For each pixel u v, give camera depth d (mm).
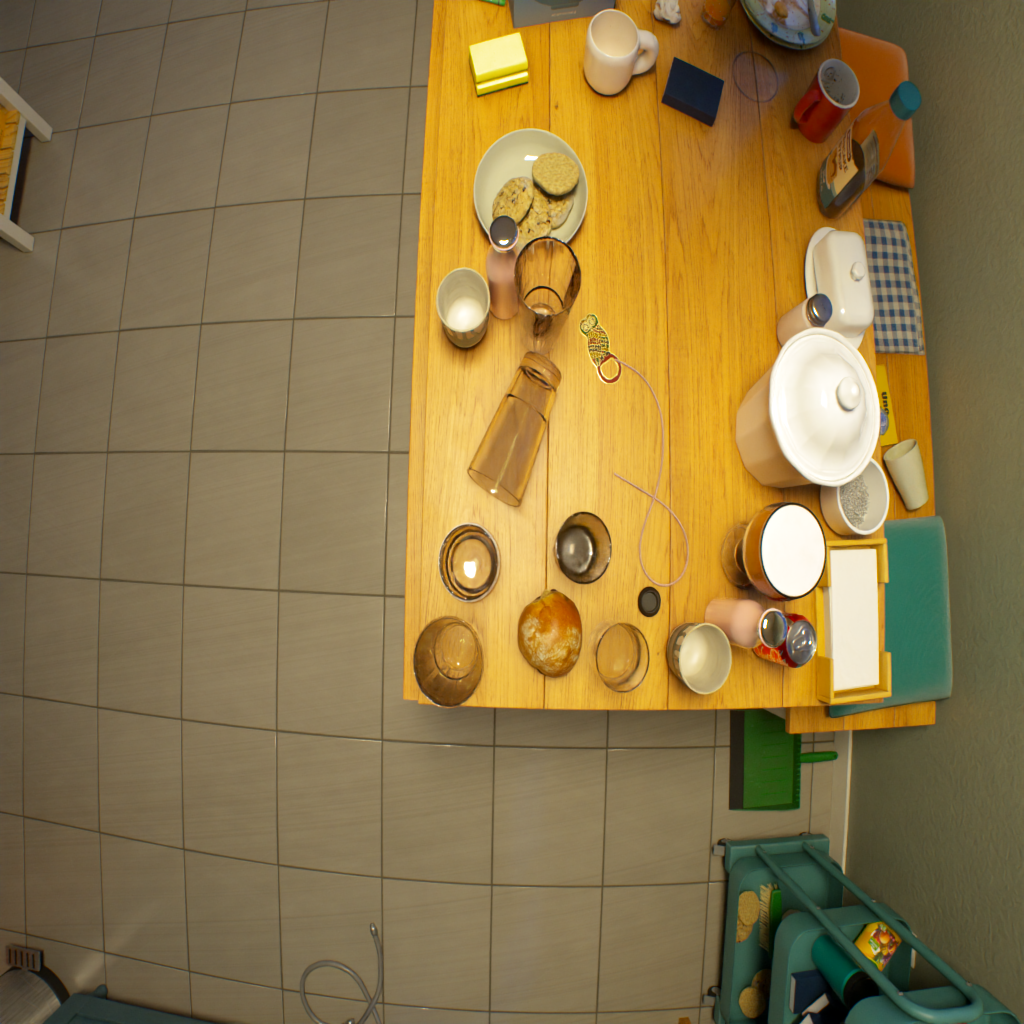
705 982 1536
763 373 882
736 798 1565
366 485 1633
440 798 1578
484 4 928
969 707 1049
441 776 1582
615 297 891
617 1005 1535
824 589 847
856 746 1472
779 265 893
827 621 839
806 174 904
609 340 886
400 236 1680
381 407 1646
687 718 1586
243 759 1587
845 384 649
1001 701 963
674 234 897
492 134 910
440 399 883
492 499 873
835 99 874
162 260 1685
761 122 910
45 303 1683
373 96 1711
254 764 1586
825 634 845
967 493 1077
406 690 886
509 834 1570
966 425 1078
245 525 1629
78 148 1719
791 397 704
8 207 1575
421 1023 1536
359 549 1622
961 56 1025
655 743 1582
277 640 1610
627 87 915
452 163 907
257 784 1583
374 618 1611
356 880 1565
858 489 849
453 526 871
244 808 1578
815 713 1132
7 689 1603
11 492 1644
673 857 1561
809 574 694
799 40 891
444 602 864
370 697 1597
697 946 1543
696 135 908
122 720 1596
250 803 1579
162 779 1584
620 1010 1534
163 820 1576
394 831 1573
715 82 890
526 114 912
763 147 907
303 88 1716
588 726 1587
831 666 809
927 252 1182
